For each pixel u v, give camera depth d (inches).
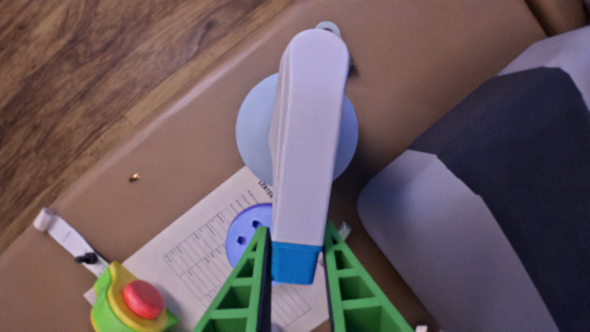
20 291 13.94
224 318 4.56
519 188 9.09
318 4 13.49
